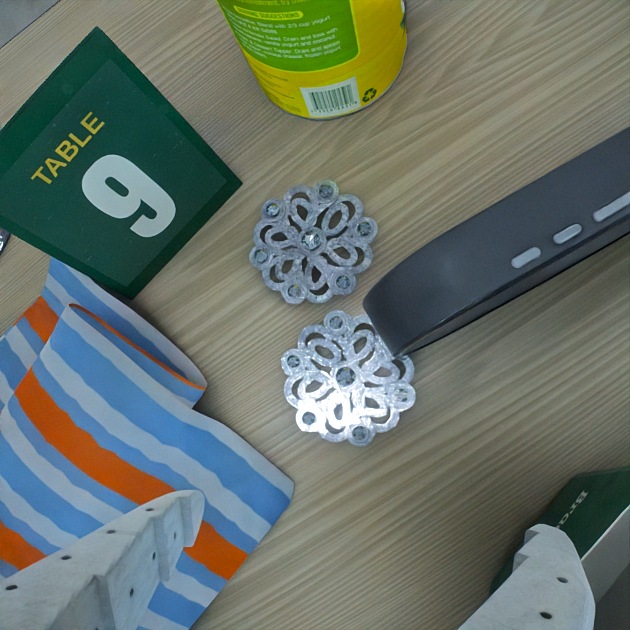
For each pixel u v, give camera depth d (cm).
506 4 22.1
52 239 19.5
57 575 7.1
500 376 20.0
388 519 20.2
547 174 14.1
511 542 19.1
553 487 19.1
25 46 27.8
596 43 21.0
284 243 22.1
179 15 25.7
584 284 19.8
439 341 20.7
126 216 20.9
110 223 20.7
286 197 22.5
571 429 19.2
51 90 16.1
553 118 20.9
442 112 22.0
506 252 14.0
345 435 20.5
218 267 23.2
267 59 19.4
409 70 22.6
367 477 20.6
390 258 21.6
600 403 19.1
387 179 22.1
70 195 18.9
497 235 14.1
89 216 19.9
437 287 14.5
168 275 23.7
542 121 21.0
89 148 18.2
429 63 22.4
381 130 22.5
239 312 22.7
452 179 21.5
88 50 16.0
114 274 22.4
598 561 18.2
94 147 18.3
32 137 16.7
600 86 20.7
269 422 21.7
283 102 22.6
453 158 21.6
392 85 22.7
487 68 21.8
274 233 22.3
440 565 19.6
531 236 13.9
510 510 19.3
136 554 8.3
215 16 25.2
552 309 20.0
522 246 13.9
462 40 22.3
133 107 18.2
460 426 20.1
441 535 19.7
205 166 21.7
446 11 22.6
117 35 26.4
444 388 20.4
